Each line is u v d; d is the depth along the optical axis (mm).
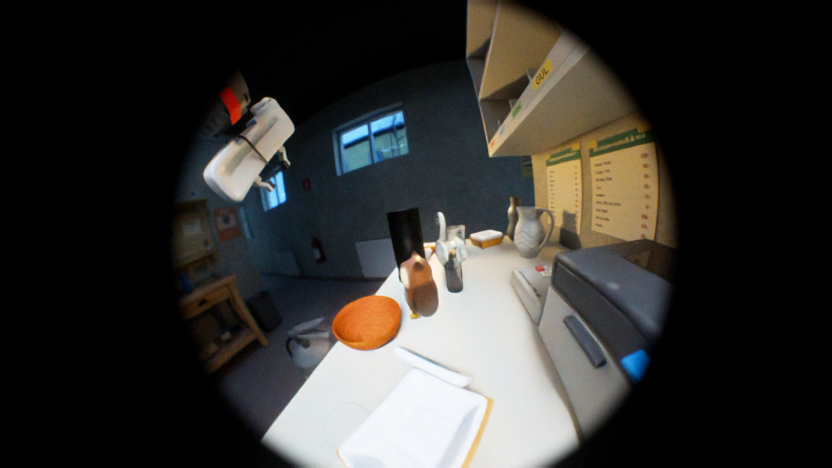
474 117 1479
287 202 2395
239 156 123
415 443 73
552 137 325
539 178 574
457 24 861
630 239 175
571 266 116
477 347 193
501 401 110
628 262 79
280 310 1688
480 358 174
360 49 1106
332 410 110
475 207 1802
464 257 414
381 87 1530
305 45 739
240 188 137
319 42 788
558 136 310
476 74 470
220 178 99
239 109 83
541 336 163
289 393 615
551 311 147
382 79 1487
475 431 66
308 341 490
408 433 81
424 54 1275
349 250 2352
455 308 292
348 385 148
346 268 2477
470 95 1393
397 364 184
